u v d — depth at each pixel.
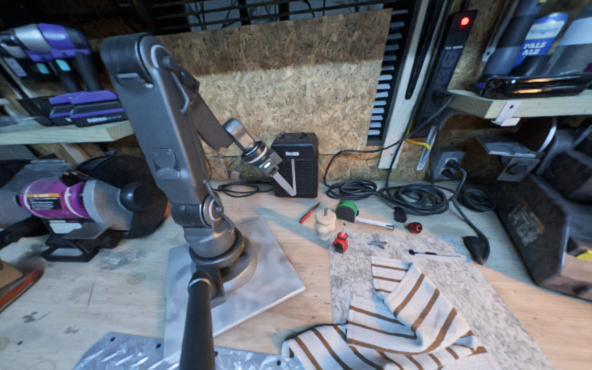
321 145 0.699
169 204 0.738
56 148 0.870
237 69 0.575
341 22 0.482
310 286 0.425
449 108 0.556
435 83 0.521
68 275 0.496
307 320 0.369
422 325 0.329
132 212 0.533
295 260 0.485
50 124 0.550
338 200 0.683
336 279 0.434
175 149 0.256
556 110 0.390
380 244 0.493
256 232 0.558
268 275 0.439
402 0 0.464
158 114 0.235
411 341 0.311
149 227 0.576
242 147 0.434
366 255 0.481
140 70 0.208
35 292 0.461
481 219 0.558
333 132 0.663
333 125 0.648
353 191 0.663
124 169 0.500
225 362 0.323
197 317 0.184
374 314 0.368
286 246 0.525
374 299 0.392
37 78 0.635
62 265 0.524
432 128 0.622
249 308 0.382
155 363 0.328
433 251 0.477
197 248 0.354
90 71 0.486
